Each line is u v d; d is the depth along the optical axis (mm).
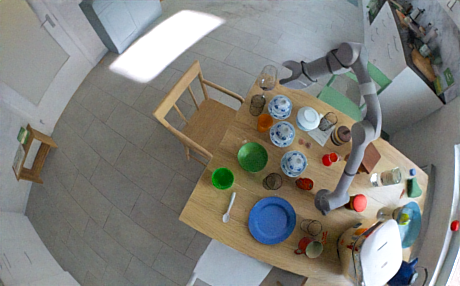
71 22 1186
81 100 1715
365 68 379
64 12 1018
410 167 800
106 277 1150
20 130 996
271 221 719
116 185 1447
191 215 725
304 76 570
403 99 1174
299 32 2074
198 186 764
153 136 1598
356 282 489
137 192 1440
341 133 771
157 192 1449
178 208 1416
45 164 1451
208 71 1823
